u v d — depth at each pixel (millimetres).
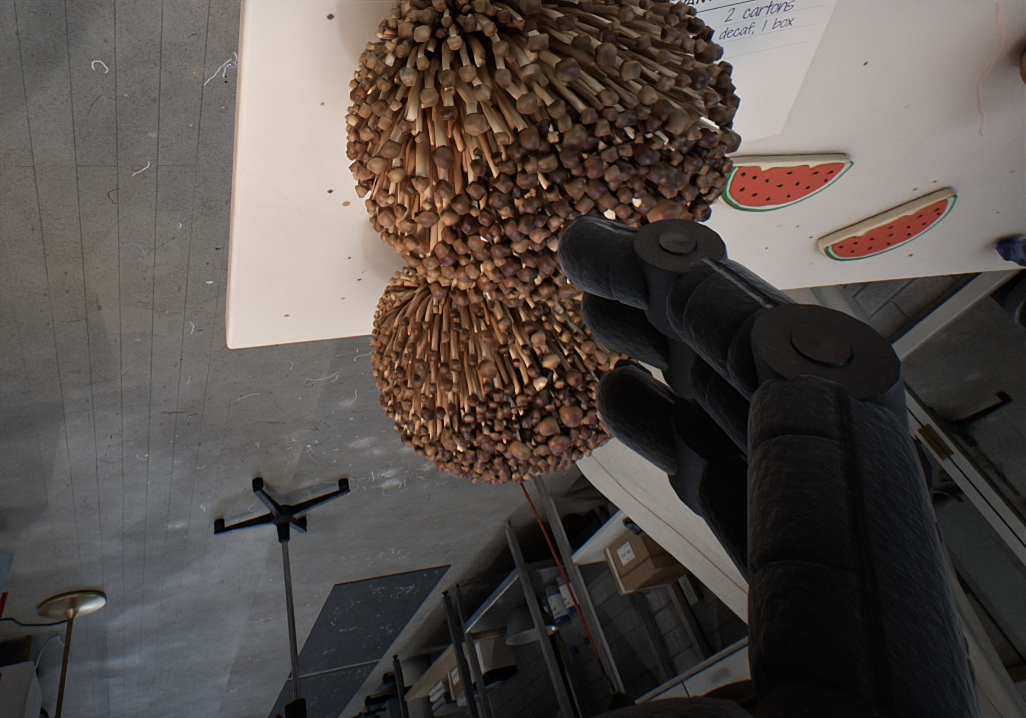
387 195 225
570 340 309
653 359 130
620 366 147
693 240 117
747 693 110
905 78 406
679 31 216
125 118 1294
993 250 571
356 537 2989
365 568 3280
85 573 2661
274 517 2506
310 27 303
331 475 2522
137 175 1392
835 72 391
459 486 2834
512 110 211
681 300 110
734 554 115
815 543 70
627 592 2721
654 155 199
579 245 128
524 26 210
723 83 217
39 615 2791
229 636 3545
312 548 2971
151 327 1730
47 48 1168
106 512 2361
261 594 3228
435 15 233
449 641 4546
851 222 502
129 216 1462
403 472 2630
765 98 393
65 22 1144
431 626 4212
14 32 1138
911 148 454
